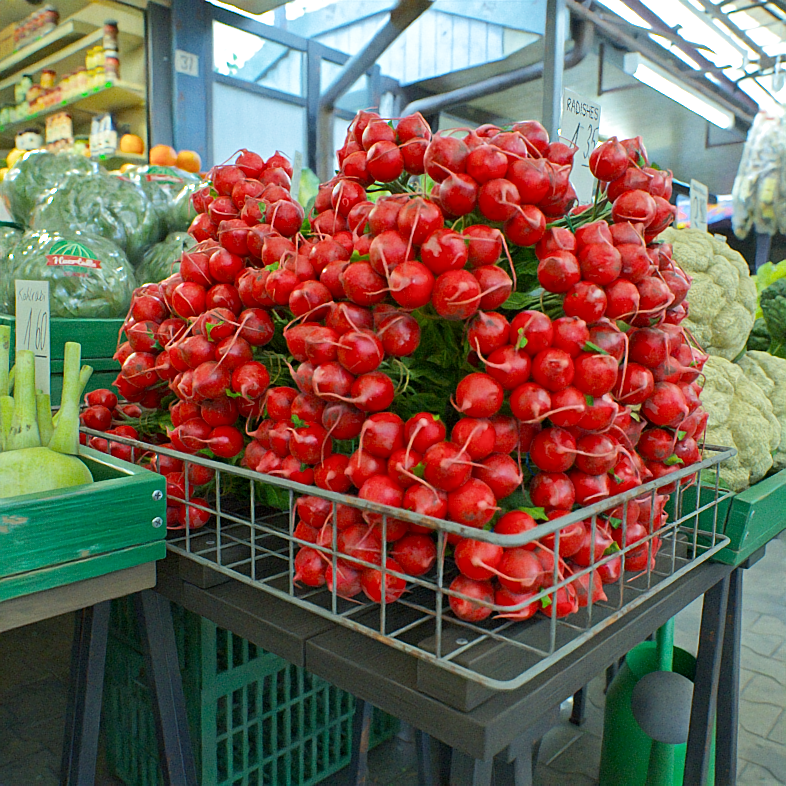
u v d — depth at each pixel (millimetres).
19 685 1776
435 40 4024
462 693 422
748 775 1470
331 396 464
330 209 580
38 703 1697
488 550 441
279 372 590
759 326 1127
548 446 464
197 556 575
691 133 5497
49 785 1408
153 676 905
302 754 1376
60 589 507
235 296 586
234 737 1551
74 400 532
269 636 543
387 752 1529
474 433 439
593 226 472
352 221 555
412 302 440
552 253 456
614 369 438
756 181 2867
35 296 666
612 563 514
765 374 896
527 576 431
